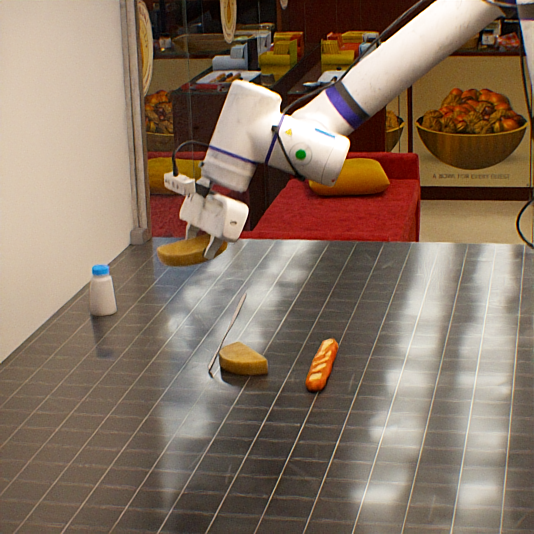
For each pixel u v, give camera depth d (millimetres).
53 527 2100
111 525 2101
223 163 2560
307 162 2557
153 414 2530
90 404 2588
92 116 3362
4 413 2558
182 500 2178
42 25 3011
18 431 2472
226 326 3002
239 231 2538
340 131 2689
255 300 3175
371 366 2730
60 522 2116
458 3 2589
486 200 7694
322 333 2934
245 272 3397
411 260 3445
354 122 2683
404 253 3509
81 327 3031
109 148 3499
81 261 3309
